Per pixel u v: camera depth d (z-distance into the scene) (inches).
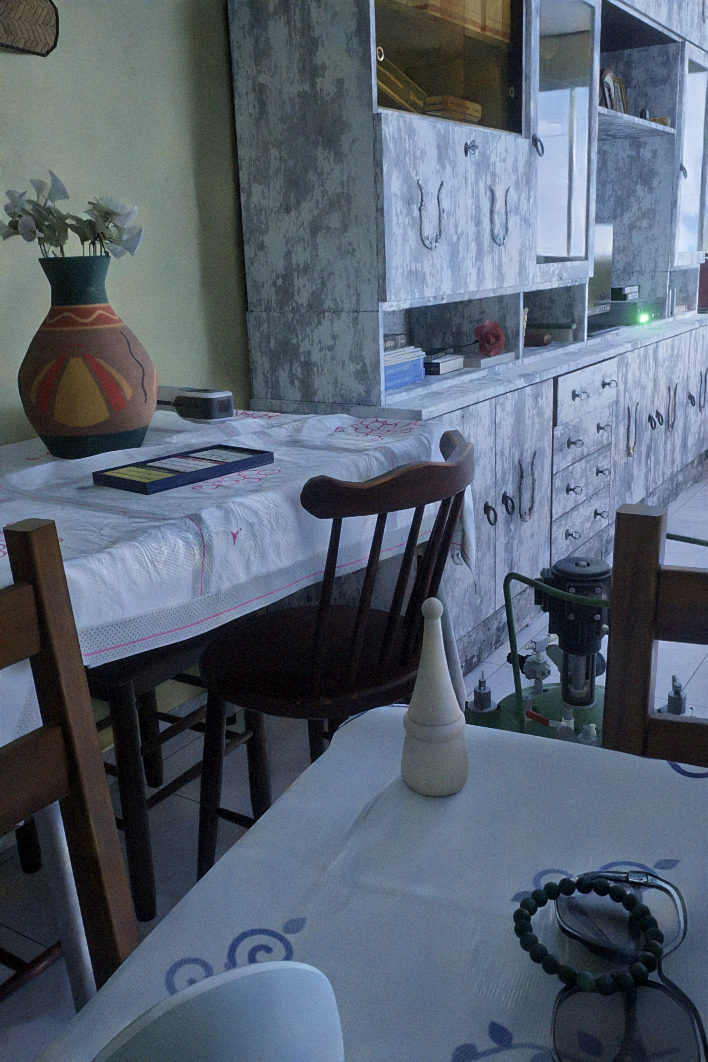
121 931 32.67
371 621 67.01
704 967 17.27
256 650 62.84
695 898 19.08
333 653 61.91
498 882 19.79
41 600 29.54
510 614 53.88
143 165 76.45
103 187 73.31
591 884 17.85
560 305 124.37
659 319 153.16
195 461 56.85
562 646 57.24
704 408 166.00
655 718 29.50
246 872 19.93
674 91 145.07
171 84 77.96
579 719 56.93
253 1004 12.15
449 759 22.59
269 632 65.74
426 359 96.50
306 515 51.71
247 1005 12.11
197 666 89.27
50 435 60.31
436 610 22.04
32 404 59.56
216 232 84.52
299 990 12.69
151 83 76.15
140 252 77.27
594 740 52.78
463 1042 15.84
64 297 59.42
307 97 79.40
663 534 28.63
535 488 104.40
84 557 39.87
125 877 32.91
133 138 75.25
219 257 85.23
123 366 59.46
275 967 12.67
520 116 100.22
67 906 42.16
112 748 80.51
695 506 157.76
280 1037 12.08
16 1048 54.02
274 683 57.91
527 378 98.71
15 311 67.97
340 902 19.33
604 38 138.54
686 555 133.58
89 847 31.58
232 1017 11.96
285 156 81.92
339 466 55.29
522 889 19.54
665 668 98.69
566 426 111.02
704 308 189.11
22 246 67.82
